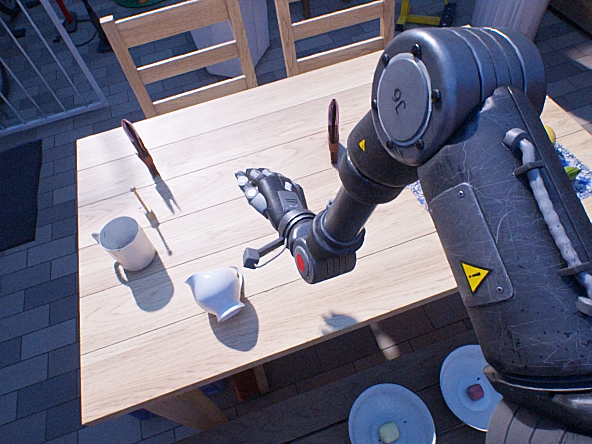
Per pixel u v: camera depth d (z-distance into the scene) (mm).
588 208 863
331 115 932
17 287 1740
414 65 261
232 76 2412
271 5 2841
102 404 733
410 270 822
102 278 882
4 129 2241
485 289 240
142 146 957
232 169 1025
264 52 2523
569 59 2219
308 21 1325
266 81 2368
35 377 1511
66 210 1959
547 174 237
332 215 461
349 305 793
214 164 1041
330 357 1448
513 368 231
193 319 808
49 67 2673
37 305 1682
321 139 1054
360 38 2517
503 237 234
